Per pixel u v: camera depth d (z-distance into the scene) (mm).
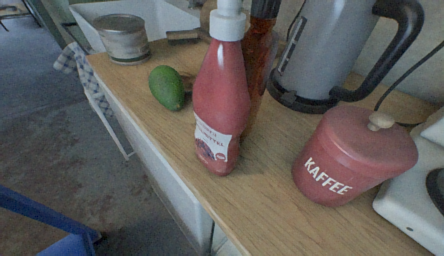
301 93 380
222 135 208
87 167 1216
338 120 211
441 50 417
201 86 190
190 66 494
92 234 843
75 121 1472
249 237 231
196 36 569
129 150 1329
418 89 471
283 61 387
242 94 178
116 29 410
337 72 341
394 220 241
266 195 269
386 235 246
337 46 309
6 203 502
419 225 224
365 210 266
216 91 178
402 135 201
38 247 921
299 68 357
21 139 1323
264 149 326
